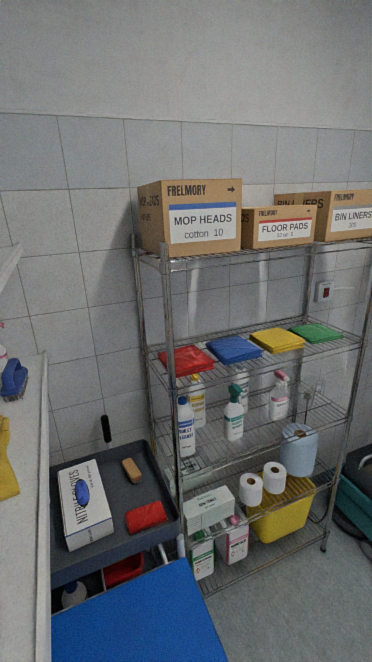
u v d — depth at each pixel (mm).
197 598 763
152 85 1006
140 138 1036
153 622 723
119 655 673
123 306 1210
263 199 1280
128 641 694
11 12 829
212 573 1677
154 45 972
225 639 1422
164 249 821
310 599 1550
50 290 1091
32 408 822
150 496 970
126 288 1190
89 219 1061
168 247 830
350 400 1380
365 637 1408
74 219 1044
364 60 1250
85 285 1130
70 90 932
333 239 1069
